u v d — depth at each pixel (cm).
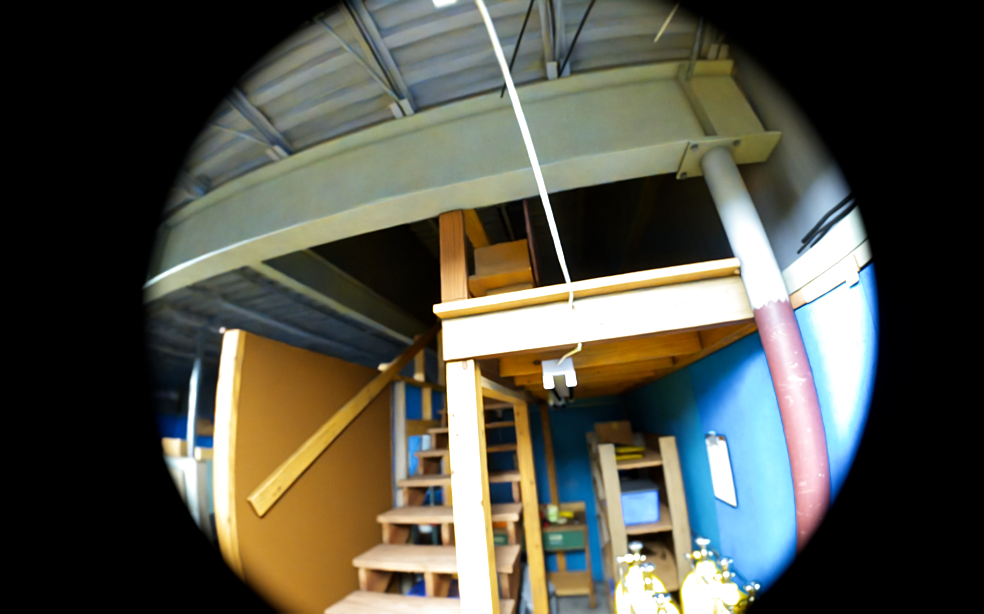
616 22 96.2
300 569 127.8
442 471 330.7
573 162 99.4
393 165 121.3
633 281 89.9
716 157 93.1
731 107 100.9
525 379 183.2
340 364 186.4
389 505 210.1
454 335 102.2
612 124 107.4
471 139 117.3
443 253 112.2
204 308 282.0
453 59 105.3
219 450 109.7
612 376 213.5
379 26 92.4
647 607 105.1
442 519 186.3
